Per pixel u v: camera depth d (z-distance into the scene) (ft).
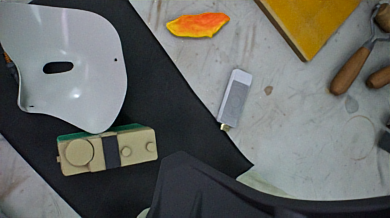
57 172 1.679
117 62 1.601
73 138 1.540
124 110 1.769
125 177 1.790
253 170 2.044
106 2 1.715
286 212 0.370
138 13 1.773
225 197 0.481
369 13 2.274
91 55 1.635
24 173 1.633
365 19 2.266
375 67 2.315
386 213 0.310
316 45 2.086
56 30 1.625
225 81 1.954
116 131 1.598
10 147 1.608
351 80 2.137
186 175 0.550
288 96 2.099
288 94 2.098
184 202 0.518
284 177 2.118
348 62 2.169
